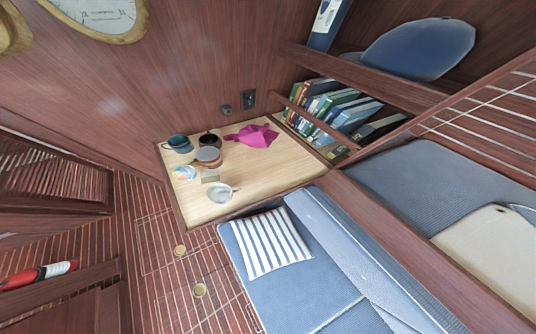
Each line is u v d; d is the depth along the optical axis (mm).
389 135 354
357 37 515
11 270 1068
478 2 314
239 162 629
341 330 619
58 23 290
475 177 533
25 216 807
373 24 465
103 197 1304
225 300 961
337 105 504
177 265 1080
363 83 345
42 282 680
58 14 249
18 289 609
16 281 635
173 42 385
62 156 1137
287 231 774
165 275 1044
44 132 453
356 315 646
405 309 464
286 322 635
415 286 441
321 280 721
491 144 559
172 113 583
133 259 1105
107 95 437
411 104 293
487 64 341
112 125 530
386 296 518
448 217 447
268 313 651
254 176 584
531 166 513
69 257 1116
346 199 526
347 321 635
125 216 1305
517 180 546
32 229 984
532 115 476
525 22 287
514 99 487
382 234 465
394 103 315
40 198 882
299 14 440
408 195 492
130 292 989
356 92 518
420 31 288
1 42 251
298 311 655
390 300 509
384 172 551
